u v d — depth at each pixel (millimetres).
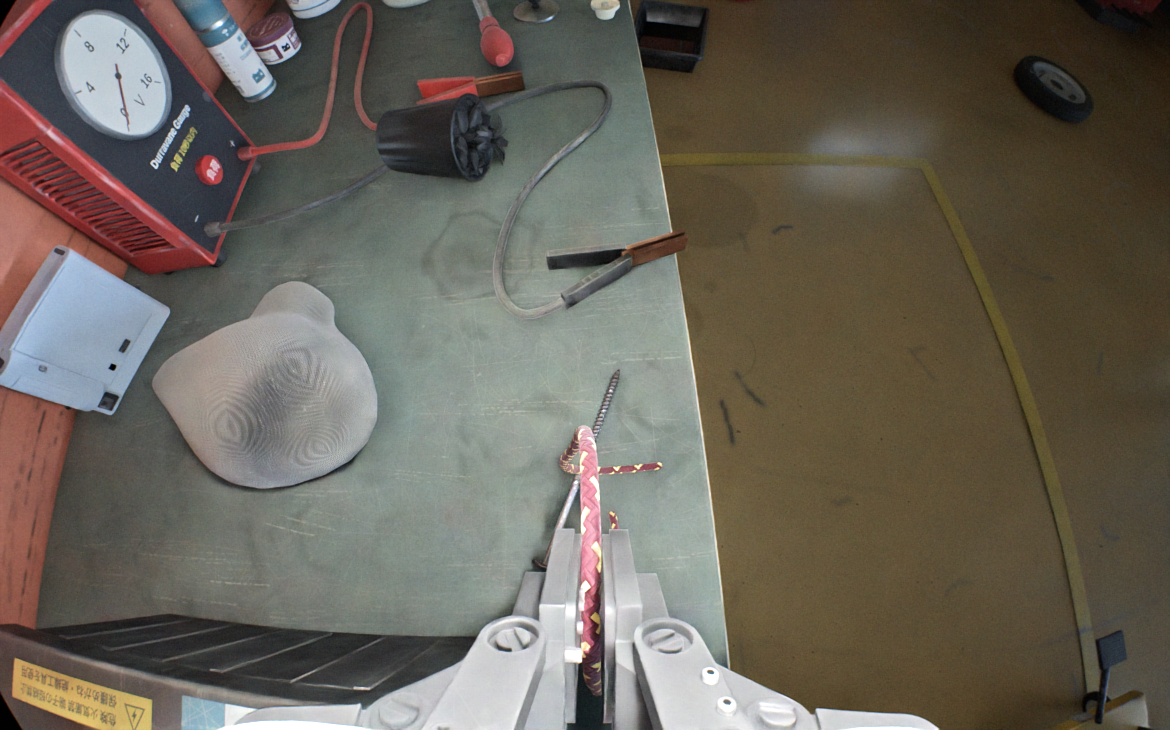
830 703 877
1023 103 1693
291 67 530
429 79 465
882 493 1058
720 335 1235
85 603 273
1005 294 1281
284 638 246
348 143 459
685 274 1313
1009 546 987
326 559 296
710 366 1200
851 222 1387
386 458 325
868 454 1098
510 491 315
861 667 903
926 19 1946
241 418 215
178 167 331
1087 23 2145
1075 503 1016
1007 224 1395
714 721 51
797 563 1002
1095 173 1528
